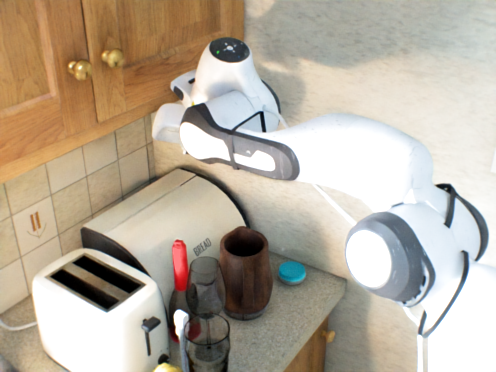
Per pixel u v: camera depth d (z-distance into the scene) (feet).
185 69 3.861
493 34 3.441
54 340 3.836
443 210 2.454
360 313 4.886
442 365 2.299
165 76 3.709
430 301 2.328
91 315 3.488
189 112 3.122
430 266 2.261
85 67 2.996
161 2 3.504
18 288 4.495
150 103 3.765
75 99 3.133
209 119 3.052
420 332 2.436
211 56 3.187
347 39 3.953
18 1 2.702
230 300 4.253
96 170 4.872
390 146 2.466
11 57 2.742
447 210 2.465
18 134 2.885
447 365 2.277
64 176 4.588
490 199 3.864
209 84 3.303
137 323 3.568
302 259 4.993
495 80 3.540
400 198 2.477
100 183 4.951
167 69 3.707
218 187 5.027
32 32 2.822
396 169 2.424
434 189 2.560
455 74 3.656
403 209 2.407
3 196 4.152
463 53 3.578
